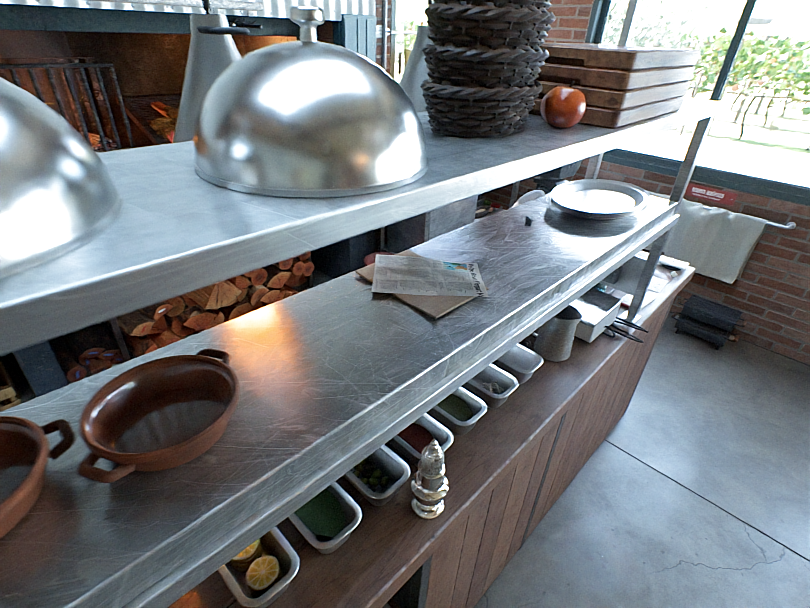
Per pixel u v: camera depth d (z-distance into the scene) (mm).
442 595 1188
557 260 951
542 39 665
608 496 1975
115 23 1992
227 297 2639
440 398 675
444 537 899
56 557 394
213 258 318
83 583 377
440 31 598
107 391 513
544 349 1330
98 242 311
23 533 410
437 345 679
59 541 406
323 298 781
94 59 2689
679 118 971
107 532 414
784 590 1667
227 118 402
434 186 463
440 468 831
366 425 574
